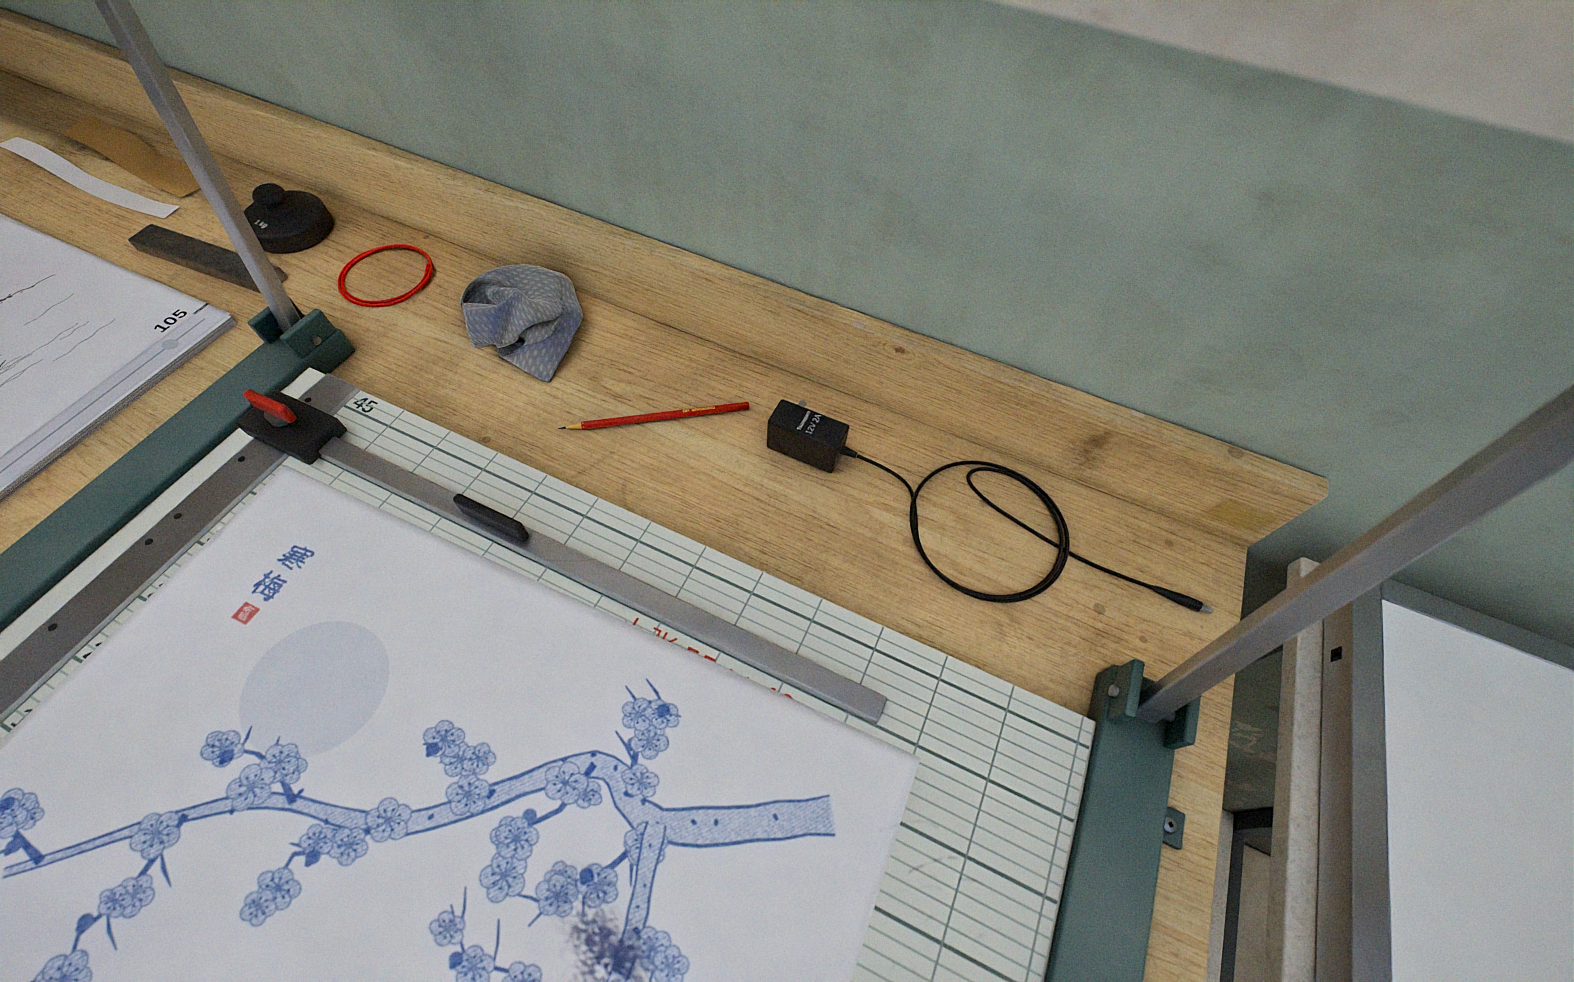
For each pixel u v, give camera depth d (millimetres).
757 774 426
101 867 385
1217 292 419
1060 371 522
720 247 576
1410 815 404
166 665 447
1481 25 280
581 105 520
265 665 450
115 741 421
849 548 540
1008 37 358
